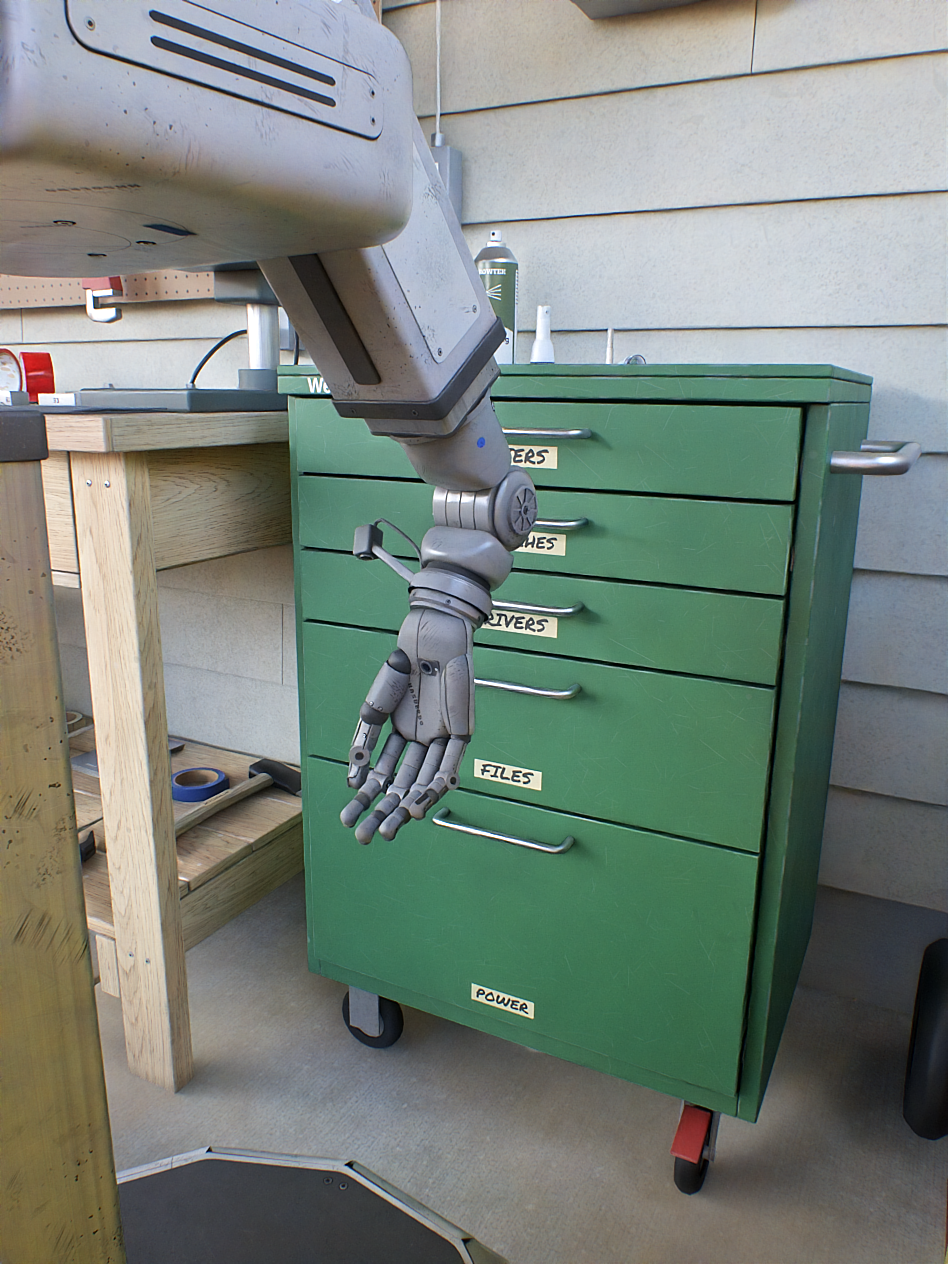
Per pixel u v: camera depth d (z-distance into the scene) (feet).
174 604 6.359
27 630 1.007
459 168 4.716
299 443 3.622
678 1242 3.413
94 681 3.767
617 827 3.344
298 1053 4.390
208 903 4.603
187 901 4.464
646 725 3.210
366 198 1.343
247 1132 3.908
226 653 6.207
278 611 5.958
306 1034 4.523
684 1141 3.474
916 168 3.852
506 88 4.561
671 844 3.261
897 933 4.655
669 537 3.034
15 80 0.932
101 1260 1.216
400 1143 3.864
